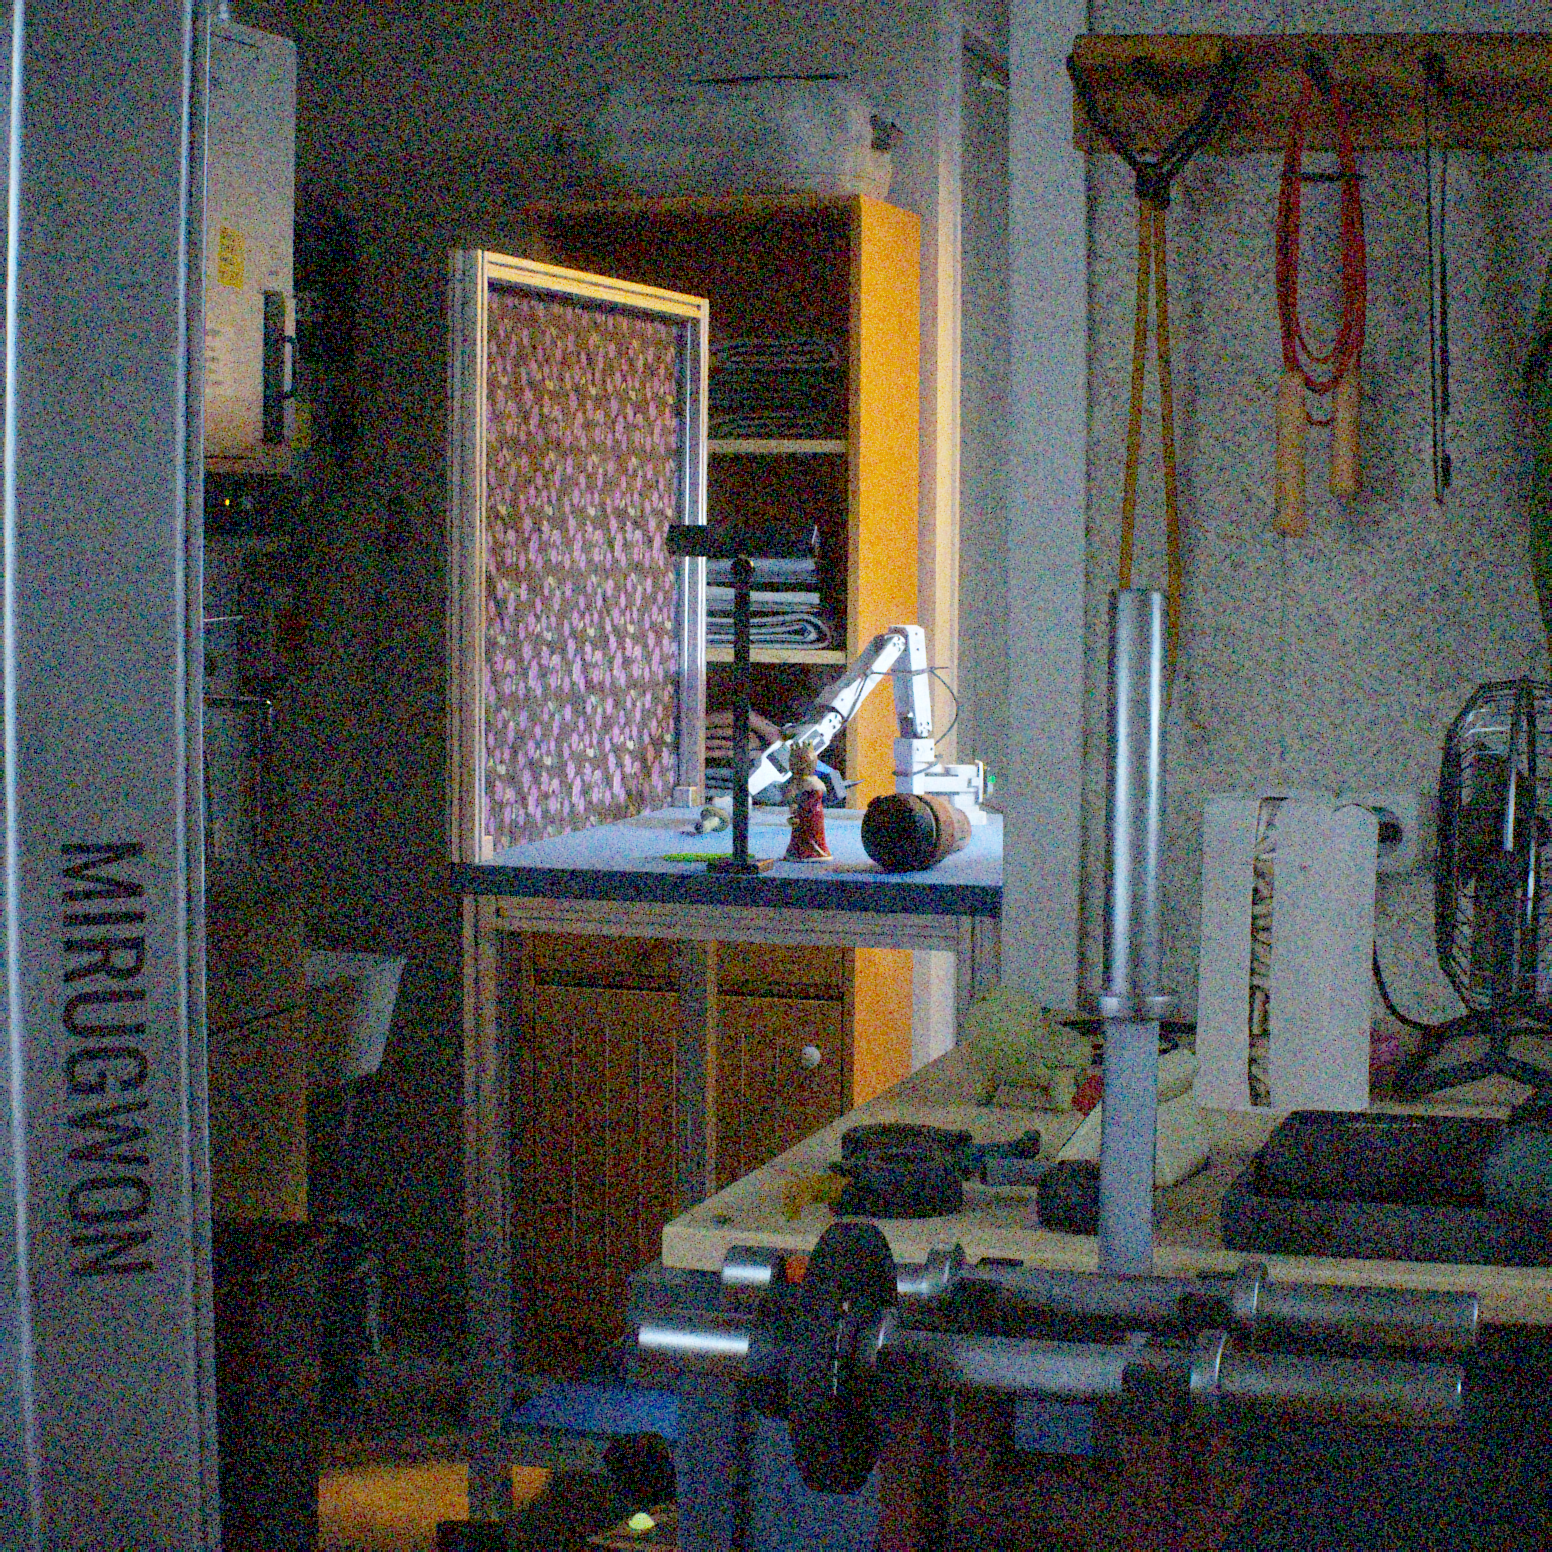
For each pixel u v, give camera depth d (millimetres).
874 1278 1471
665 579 4366
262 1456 3318
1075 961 2528
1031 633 2520
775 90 4591
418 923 5154
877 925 3543
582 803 4078
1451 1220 1629
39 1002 884
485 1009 3676
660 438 4327
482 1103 3696
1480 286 2406
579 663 4053
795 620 4804
